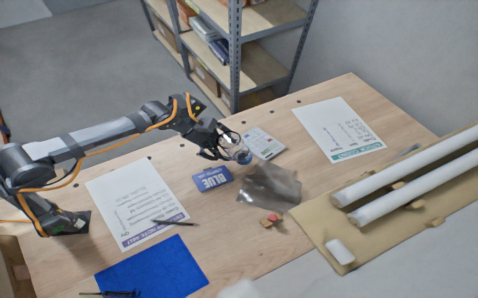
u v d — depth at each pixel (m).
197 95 2.166
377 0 0.900
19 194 0.459
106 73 2.308
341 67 1.217
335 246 0.347
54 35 2.594
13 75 2.300
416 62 0.905
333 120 0.978
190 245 0.746
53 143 0.486
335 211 0.391
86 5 2.826
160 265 0.717
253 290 0.138
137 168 0.876
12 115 2.063
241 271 0.710
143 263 0.720
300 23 1.195
